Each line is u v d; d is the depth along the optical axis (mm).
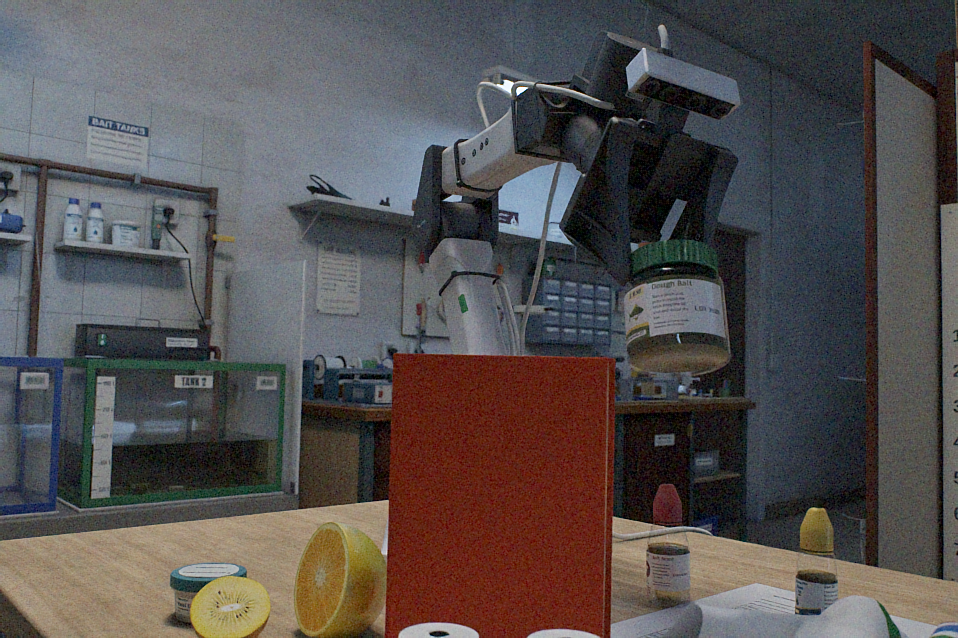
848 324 6854
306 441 3125
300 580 593
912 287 2174
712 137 5506
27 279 2658
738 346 5851
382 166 3655
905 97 2186
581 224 640
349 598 540
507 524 506
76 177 2770
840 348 6736
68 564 755
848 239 6906
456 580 514
